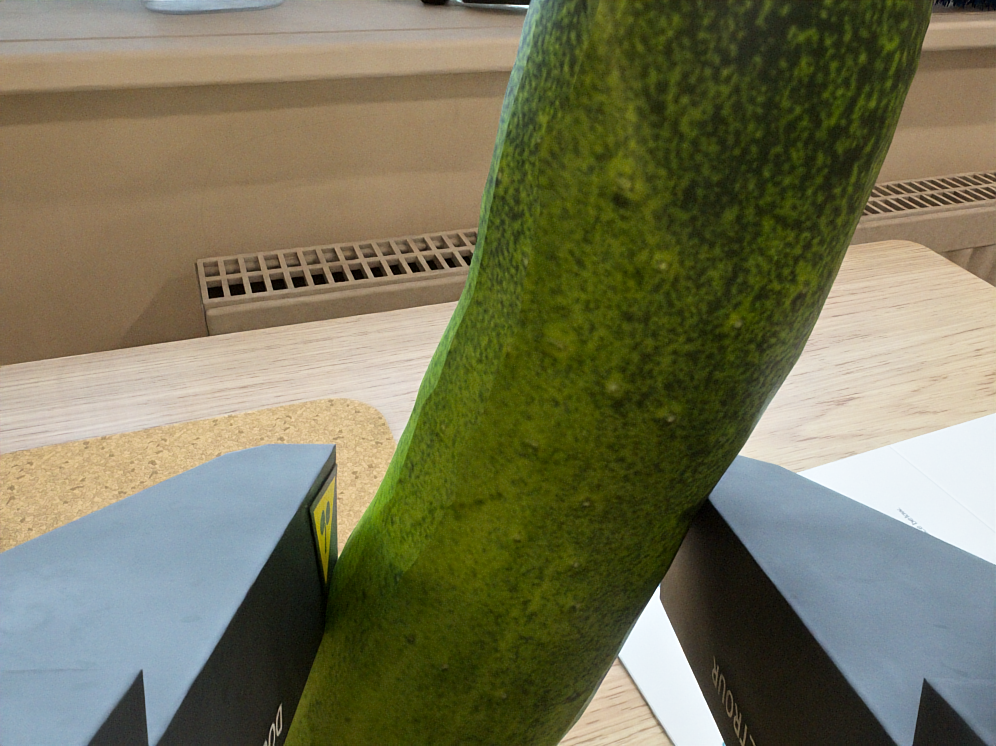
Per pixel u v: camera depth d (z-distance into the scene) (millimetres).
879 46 65
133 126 541
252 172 587
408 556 103
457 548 98
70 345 613
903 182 780
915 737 55
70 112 523
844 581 83
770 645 82
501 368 88
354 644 111
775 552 89
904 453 416
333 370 451
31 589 76
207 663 65
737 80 65
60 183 546
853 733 64
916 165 822
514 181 80
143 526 91
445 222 667
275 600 87
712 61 65
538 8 75
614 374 80
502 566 96
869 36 64
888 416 444
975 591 82
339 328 486
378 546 109
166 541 87
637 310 76
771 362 81
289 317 554
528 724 108
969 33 705
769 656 82
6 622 70
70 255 575
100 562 82
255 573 80
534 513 92
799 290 76
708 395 80
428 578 102
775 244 72
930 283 577
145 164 558
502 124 82
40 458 377
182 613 72
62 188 548
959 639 72
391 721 109
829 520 99
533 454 89
